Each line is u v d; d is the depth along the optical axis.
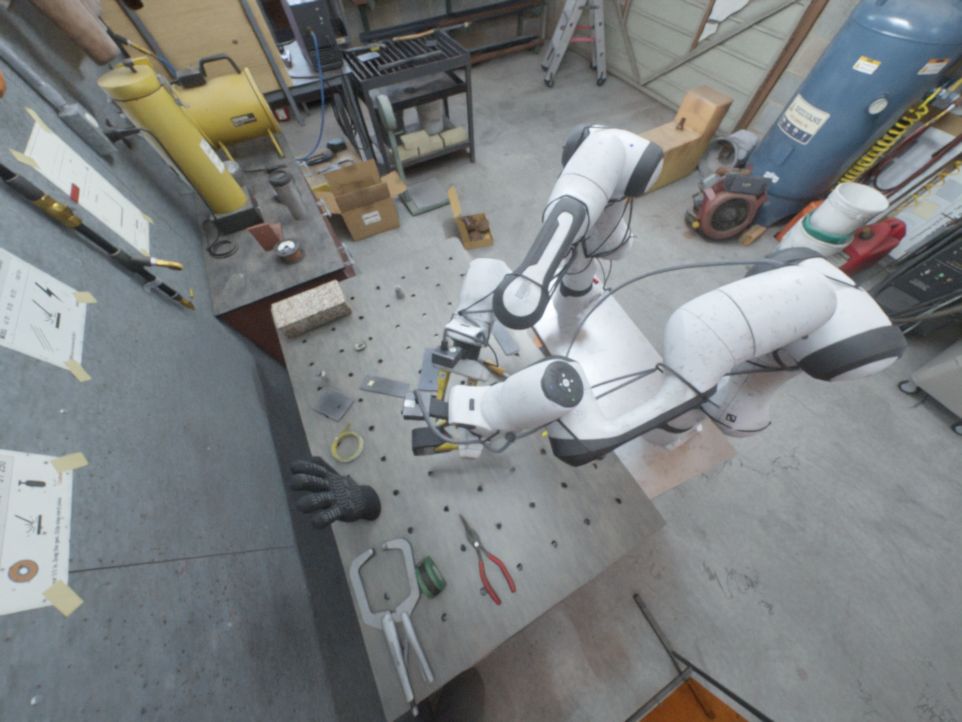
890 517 1.569
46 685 0.369
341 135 3.328
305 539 0.999
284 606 0.780
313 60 1.932
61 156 0.785
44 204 0.644
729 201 2.278
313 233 1.301
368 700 0.917
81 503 0.485
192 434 0.762
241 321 1.202
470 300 0.627
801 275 0.384
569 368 0.429
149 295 0.850
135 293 0.804
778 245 2.260
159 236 1.027
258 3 2.767
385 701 0.641
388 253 2.498
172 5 1.506
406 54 2.420
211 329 1.058
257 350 1.311
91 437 0.543
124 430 0.605
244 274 1.201
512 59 4.115
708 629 1.380
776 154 2.201
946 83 1.946
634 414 0.461
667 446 1.010
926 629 1.366
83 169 0.837
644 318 2.159
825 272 0.434
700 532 1.554
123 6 1.436
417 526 0.789
